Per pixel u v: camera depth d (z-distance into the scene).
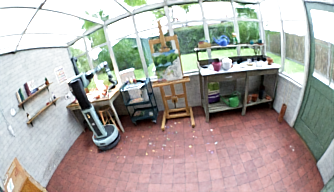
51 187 0.978
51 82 1.616
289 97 1.218
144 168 1.471
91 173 1.412
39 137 1.254
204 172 1.249
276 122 1.511
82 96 1.495
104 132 1.813
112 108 2.019
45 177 1.045
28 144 0.946
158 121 2.408
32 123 1.158
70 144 2.023
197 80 2.344
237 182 0.984
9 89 0.668
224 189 0.968
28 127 1.044
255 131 1.549
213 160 1.369
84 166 1.537
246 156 1.244
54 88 1.822
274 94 1.693
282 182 0.672
